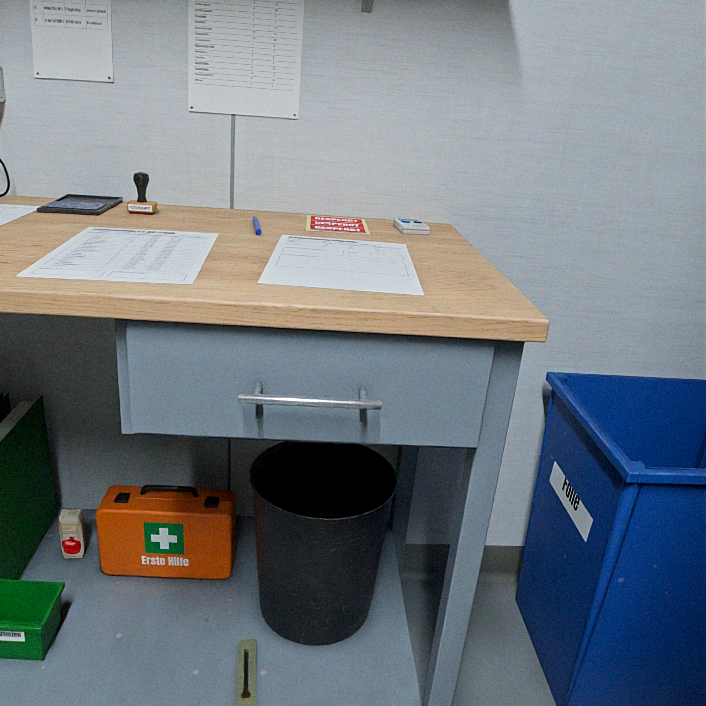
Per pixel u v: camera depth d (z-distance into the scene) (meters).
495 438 0.838
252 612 1.235
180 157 1.229
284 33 1.153
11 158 1.211
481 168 1.267
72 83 1.168
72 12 1.120
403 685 1.103
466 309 0.760
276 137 1.225
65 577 1.276
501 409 0.822
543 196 1.294
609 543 1.095
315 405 0.740
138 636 1.155
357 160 1.249
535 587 1.449
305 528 1.051
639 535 1.085
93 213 1.104
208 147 1.225
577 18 1.171
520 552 1.631
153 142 1.216
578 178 1.284
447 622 0.955
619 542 1.086
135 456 1.470
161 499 1.278
